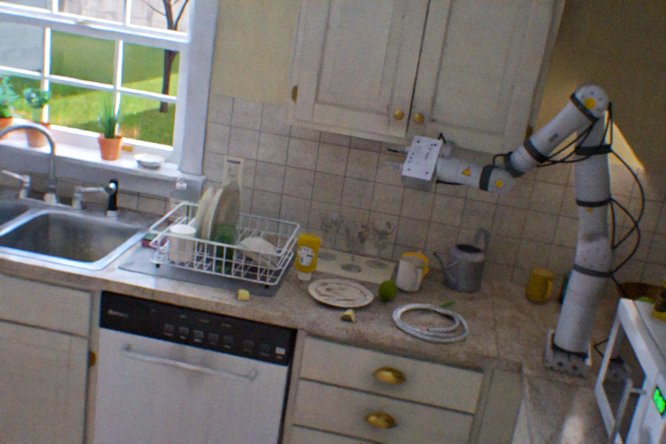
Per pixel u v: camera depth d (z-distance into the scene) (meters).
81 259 2.774
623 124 2.541
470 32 2.212
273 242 2.769
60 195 2.910
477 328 2.325
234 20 2.635
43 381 2.429
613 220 2.117
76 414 2.444
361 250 2.795
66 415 2.456
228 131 2.742
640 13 2.436
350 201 2.748
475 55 2.229
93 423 2.469
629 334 1.807
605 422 1.866
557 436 1.815
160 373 2.347
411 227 2.742
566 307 2.151
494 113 2.268
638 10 2.435
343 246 2.801
